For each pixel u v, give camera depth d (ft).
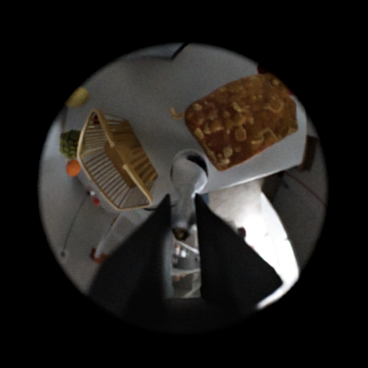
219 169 0.324
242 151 0.243
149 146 0.447
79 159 0.245
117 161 0.521
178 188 0.312
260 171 0.429
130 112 0.299
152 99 0.258
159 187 0.653
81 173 0.706
